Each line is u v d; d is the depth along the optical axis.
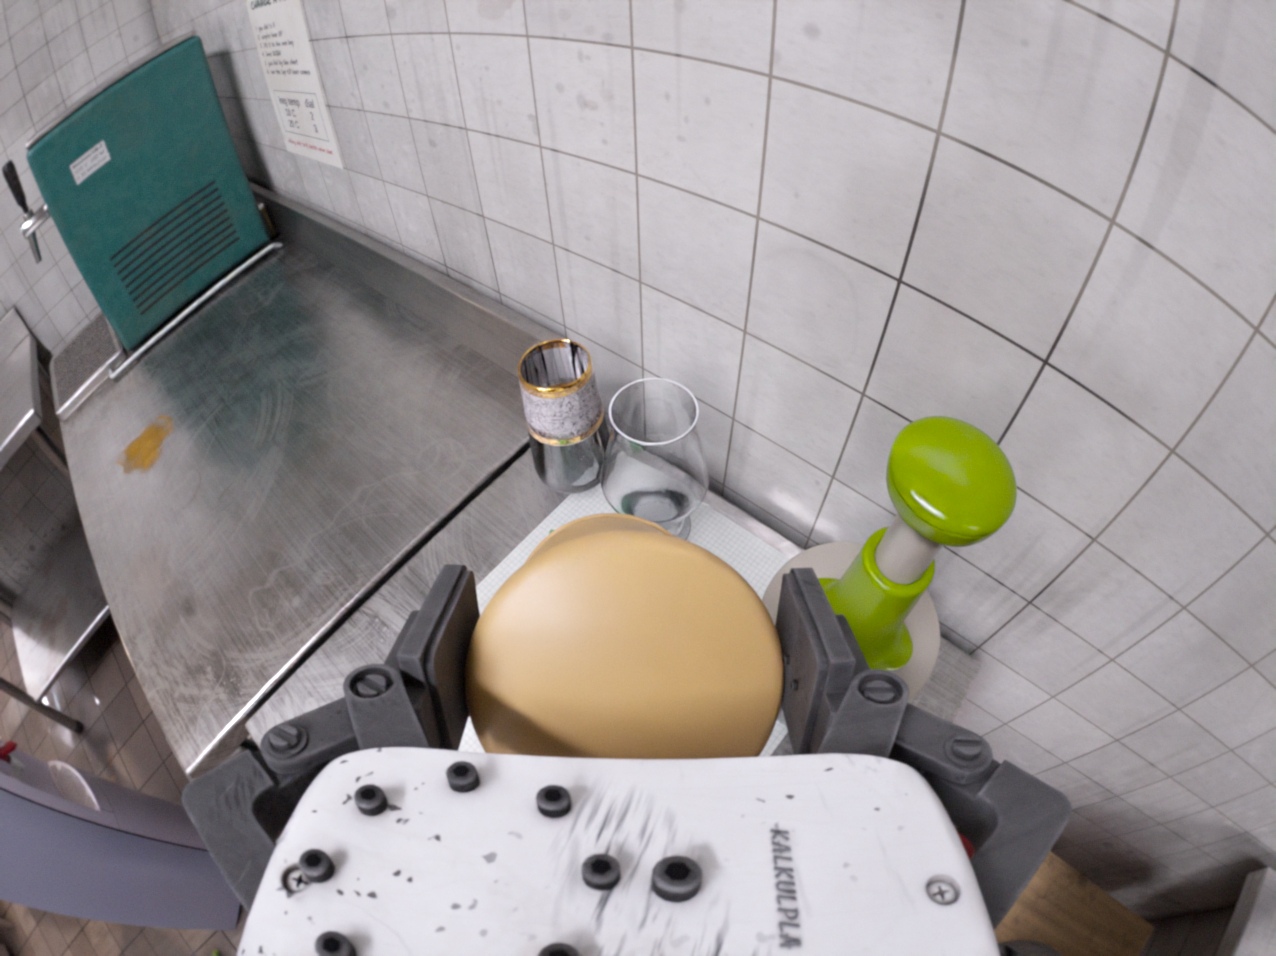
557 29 0.343
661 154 0.377
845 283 0.357
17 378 0.838
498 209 0.539
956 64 0.212
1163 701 0.349
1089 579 0.354
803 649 0.126
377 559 0.571
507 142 0.463
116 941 0.753
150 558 0.571
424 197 0.608
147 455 0.665
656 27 0.301
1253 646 0.249
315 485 0.626
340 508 0.607
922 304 0.327
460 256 0.646
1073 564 0.359
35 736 1.069
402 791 0.075
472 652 0.132
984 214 0.261
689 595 0.133
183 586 0.550
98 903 0.504
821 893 0.059
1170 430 0.246
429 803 0.073
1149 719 0.371
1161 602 0.309
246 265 0.902
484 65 0.409
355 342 0.763
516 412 0.675
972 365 0.329
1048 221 0.236
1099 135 0.184
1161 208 0.182
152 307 0.789
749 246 0.388
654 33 0.306
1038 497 0.351
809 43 0.254
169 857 0.744
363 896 0.056
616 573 0.132
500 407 0.680
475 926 0.054
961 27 0.195
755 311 0.426
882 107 0.257
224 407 0.708
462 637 0.137
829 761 0.083
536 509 0.601
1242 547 0.233
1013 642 0.456
